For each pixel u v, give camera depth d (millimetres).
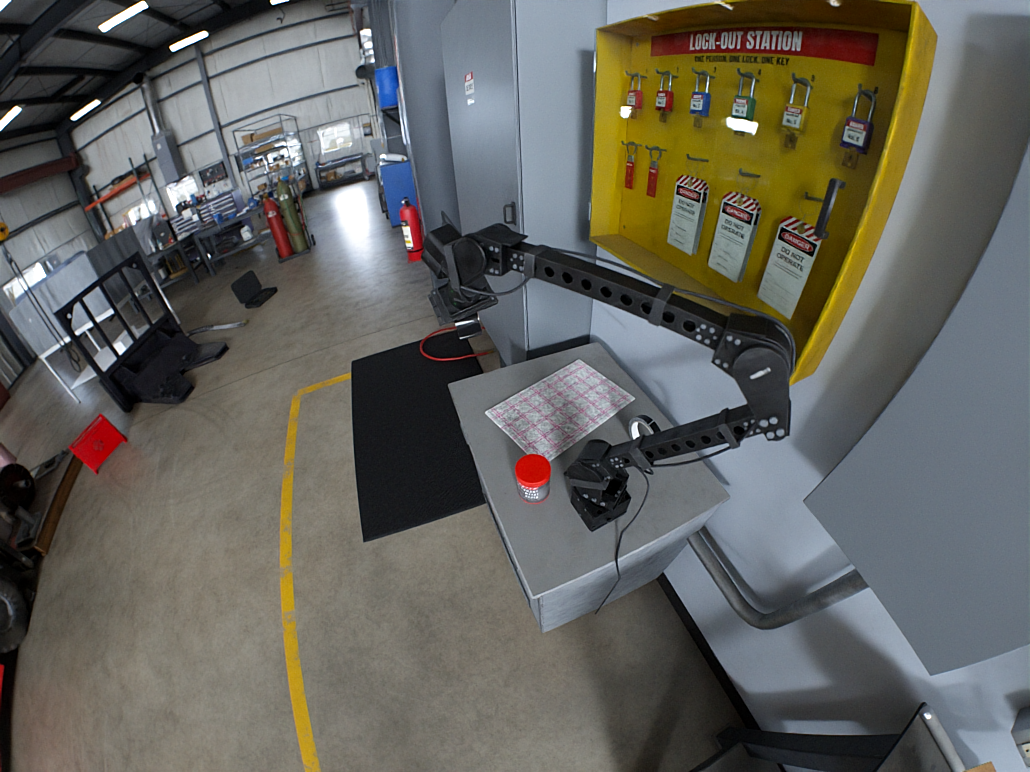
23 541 861
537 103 688
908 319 320
